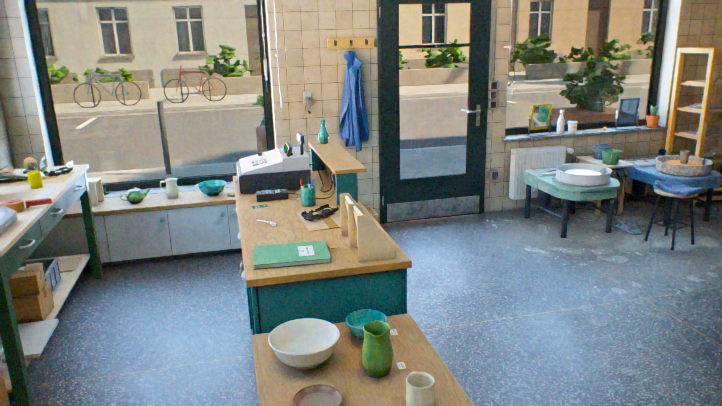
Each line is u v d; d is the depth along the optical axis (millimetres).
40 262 3900
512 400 2871
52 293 3743
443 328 3586
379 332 1880
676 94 5888
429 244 5012
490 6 5258
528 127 5742
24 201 3346
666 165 5236
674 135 6113
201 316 3832
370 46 5095
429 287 4168
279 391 1787
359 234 2202
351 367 1905
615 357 3218
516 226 5406
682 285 4083
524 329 3546
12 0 4393
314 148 3510
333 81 5124
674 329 3496
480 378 3060
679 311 3714
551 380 3025
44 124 4776
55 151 4907
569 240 5011
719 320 3587
